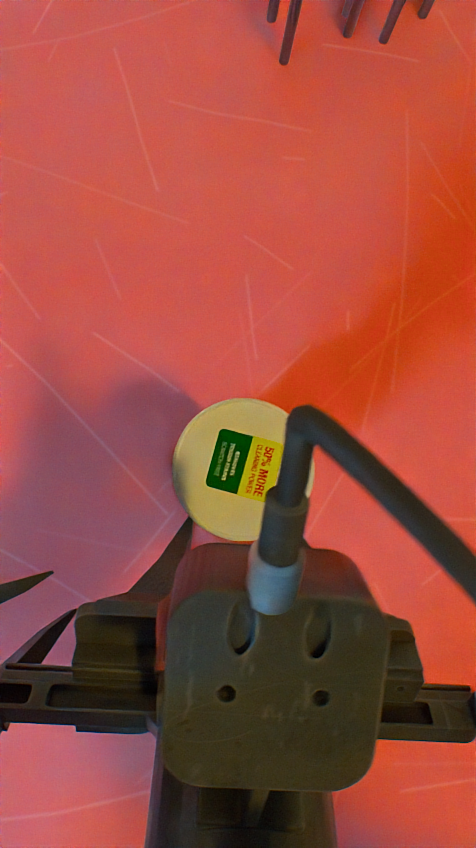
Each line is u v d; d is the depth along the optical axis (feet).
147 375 1.454
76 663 0.640
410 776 1.371
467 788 1.376
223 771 0.400
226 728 0.393
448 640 1.419
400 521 0.273
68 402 1.432
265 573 0.352
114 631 0.645
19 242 1.477
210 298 1.492
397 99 1.606
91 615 0.628
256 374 1.474
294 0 1.389
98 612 0.629
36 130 1.520
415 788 1.368
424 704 0.663
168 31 1.585
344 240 1.539
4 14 1.558
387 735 0.648
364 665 0.387
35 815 1.304
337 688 0.390
